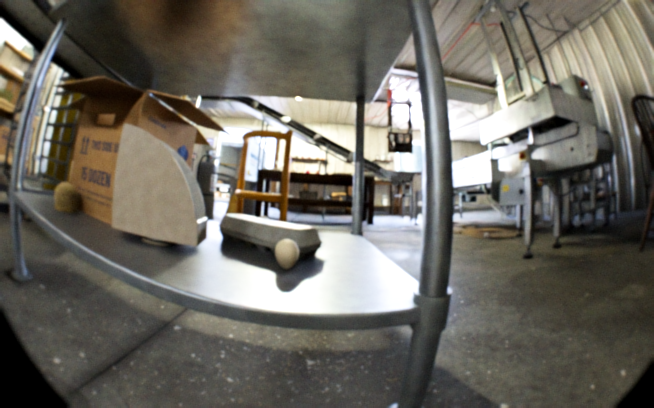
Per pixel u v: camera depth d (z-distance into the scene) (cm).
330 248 57.8
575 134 90.4
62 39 38.7
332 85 87.6
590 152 79.2
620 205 113.1
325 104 511.0
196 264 30.4
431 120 28.3
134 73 69.8
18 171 16.6
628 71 102.5
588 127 81.3
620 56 109.7
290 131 239.0
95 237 23.7
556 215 106.7
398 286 30.5
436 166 26.7
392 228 294.4
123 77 71.3
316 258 46.7
